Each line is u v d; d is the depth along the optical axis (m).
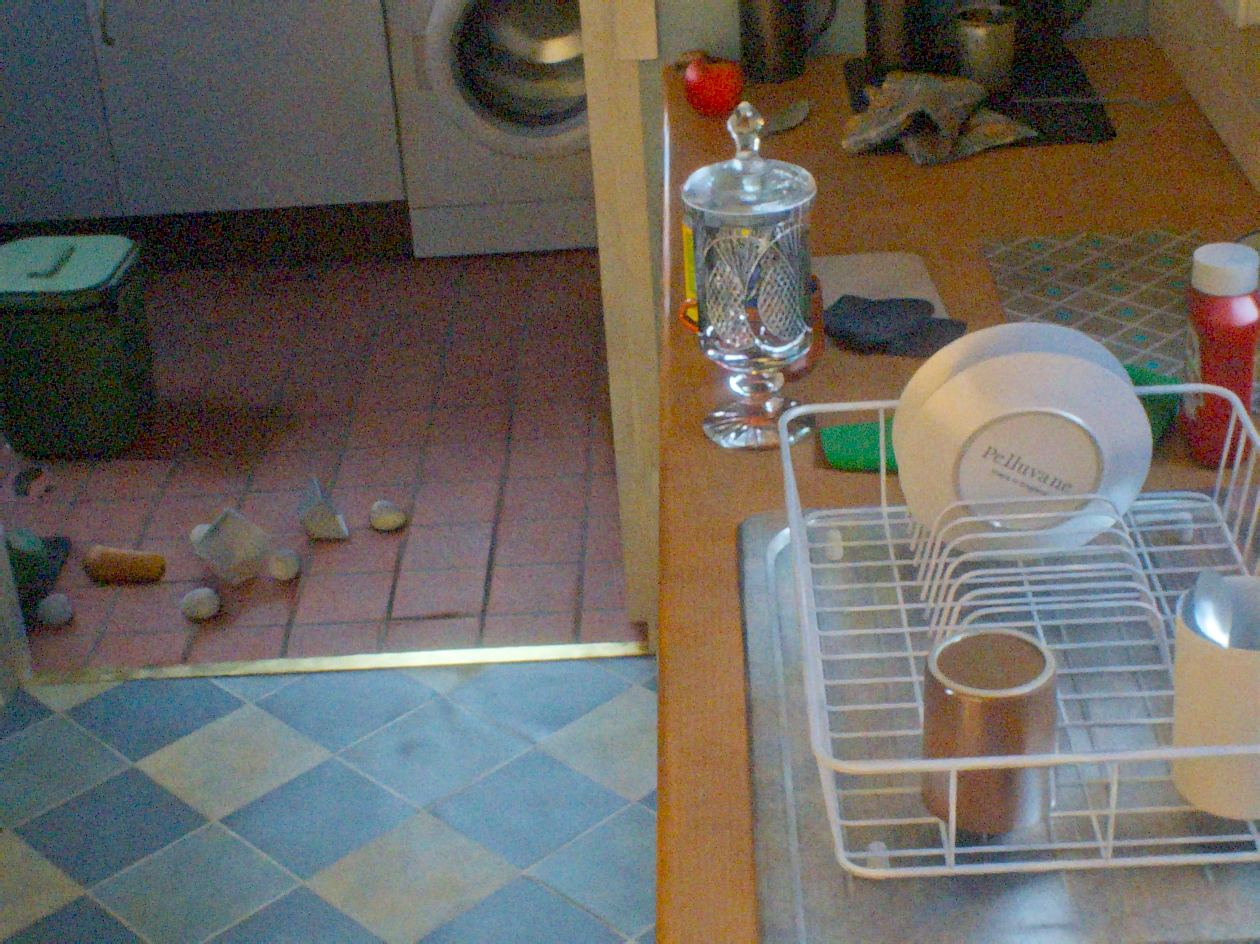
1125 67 2.614
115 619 3.412
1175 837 1.308
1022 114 2.474
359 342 4.310
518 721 3.083
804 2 2.712
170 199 4.582
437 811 2.905
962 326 1.968
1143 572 1.537
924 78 2.510
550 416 3.955
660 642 1.540
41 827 2.933
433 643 3.285
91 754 3.081
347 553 3.551
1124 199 2.229
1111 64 2.628
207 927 2.721
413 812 2.907
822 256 2.147
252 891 2.779
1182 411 1.732
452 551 3.533
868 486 1.716
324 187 4.565
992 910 1.259
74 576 3.543
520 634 3.291
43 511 3.755
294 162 4.540
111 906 2.771
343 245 4.679
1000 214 2.215
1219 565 1.583
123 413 3.888
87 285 3.757
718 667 1.498
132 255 3.902
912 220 2.217
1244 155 2.265
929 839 1.322
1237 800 1.268
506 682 3.175
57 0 4.387
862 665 1.498
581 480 3.724
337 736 3.080
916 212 2.236
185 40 4.422
